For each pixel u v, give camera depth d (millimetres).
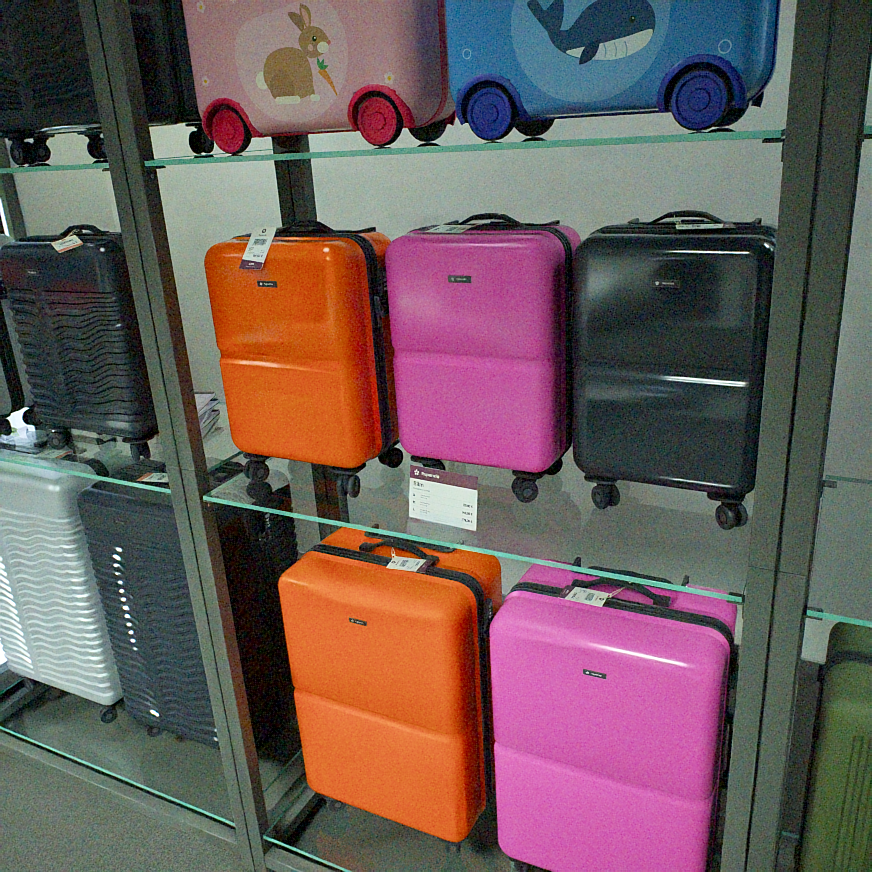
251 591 2128
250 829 2109
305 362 1615
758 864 1427
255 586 2140
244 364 1683
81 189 3357
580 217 2607
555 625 1641
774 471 1179
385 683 1854
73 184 3321
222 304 1654
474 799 1946
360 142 2866
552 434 1560
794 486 1173
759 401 1367
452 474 1527
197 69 1535
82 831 2349
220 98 1534
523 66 1259
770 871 1421
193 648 2174
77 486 2279
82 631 2411
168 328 1628
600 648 1585
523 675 1685
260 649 2191
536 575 1820
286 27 1426
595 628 1622
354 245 1555
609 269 1401
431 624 1729
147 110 1672
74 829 2357
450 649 1742
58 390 1962
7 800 2477
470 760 1894
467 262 1493
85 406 1939
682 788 1609
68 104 1702
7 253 1880
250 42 1467
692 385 1402
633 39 1174
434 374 1607
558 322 1509
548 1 1210
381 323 1630
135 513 2084
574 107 1256
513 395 1544
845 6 954
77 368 1900
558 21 1213
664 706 1561
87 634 2404
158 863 2229
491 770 2019
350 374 1584
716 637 1578
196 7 1490
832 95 990
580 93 1234
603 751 1663
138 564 2153
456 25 1287
